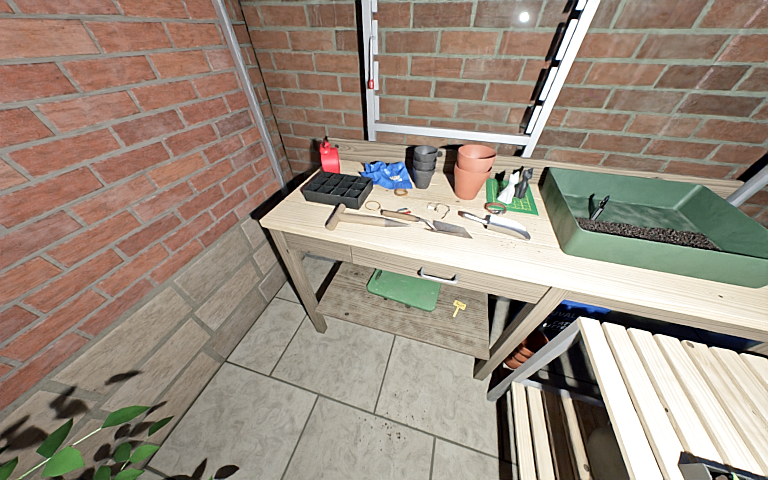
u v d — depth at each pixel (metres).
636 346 0.562
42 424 0.676
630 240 0.571
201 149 0.949
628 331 0.591
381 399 1.160
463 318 1.178
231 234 1.169
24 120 0.549
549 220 0.787
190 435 1.056
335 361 1.293
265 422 1.091
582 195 0.883
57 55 0.575
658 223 0.767
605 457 0.702
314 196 0.839
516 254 0.666
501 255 0.663
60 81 0.586
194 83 0.874
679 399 0.475
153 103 0.771
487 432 1.067
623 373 0.518
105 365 0.787
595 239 0.596
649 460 0.408
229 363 1.285
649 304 0.568
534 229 0.749
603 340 0.565
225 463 0.989
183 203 0.923
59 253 0.641
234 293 1.261
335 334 1.407
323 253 0.852
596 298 0.638
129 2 0.673
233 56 0.988
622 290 0.575
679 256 0.567
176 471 0.971
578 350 1.342
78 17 0.595
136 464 0.950
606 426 0.772
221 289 1.176
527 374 0.853
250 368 1.265
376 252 0.762
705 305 0.545
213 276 1.117
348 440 1.045
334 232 0.735
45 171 0.592
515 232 0.683
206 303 1.109
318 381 1.219
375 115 0.998
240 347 1.347
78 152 0.638
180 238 0.936
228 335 1.279
